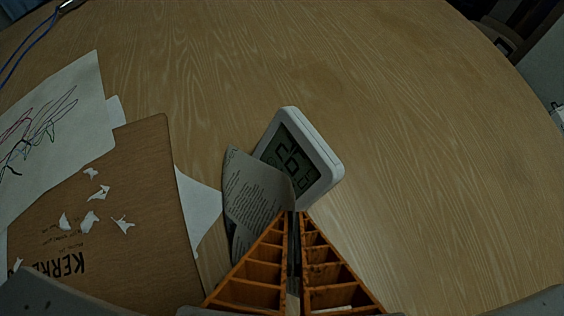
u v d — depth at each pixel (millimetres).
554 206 199
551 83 562
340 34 284
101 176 165
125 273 136
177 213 160
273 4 309
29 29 291
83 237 141
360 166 195
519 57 680
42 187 148
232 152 173
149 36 257
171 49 245
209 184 176
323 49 263
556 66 509
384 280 154
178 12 287
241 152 168
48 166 159
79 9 310
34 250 127
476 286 152
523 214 188
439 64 288
